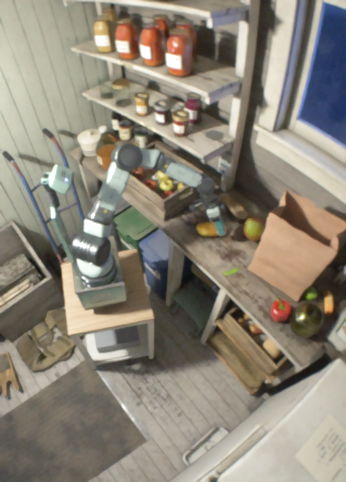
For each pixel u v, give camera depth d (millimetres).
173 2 695
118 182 1043
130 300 1465
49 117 1576
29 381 2115
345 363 921
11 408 2052
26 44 1189
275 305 1039
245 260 1212
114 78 1505
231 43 863
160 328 2080
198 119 1182
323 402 842
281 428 849
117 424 1855
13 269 2065
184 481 1219
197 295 1902
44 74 1360
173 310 2083
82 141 1636
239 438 1207
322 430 803
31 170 1788
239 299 1158
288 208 967
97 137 1624
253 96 965
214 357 1904
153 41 904
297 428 833
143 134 1566
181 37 800
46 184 1004
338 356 941
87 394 1985
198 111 1144
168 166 1035
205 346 1951
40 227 2187
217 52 947
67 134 1727
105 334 1877
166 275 1856
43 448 1879
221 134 1133
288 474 777
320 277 1094
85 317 1477
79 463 1792
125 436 1809
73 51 1329
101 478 1724
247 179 1310
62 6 1106
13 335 2219
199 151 1109
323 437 792
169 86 1321
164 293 2088
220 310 1493
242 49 775
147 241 1858
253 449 849
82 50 1226
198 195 1389
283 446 821
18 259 2082
